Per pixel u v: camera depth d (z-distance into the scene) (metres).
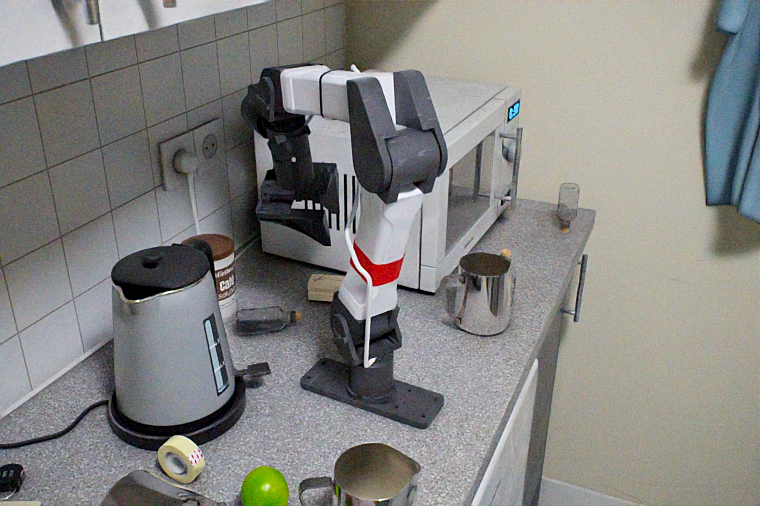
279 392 1.048
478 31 1.610
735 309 1.622
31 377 1.033
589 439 1.913
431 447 0.947
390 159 0.800
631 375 1.790
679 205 1.582
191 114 1.252
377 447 0.800
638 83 1.518
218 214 1.379
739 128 1.465
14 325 0.989
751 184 1.382
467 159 1.296
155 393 0.915
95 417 0.997
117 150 1.106
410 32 1.674
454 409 1.016
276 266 1.390
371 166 0.813
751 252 1.560
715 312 1.643
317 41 1.605
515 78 1.618
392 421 0.992
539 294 1.300
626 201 1.626
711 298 1.634
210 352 0.934
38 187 0.983
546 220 1.585
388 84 0.846
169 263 0.915
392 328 1.008
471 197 1.362
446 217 1.251
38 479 0.893
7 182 0.937
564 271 1.378
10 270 0.966
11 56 0.557
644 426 1.831
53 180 1.005
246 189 1.452
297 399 1.034
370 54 1.735
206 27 1.246
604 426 1.878
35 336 1.026
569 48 1.546
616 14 1.483
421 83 0.837
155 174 1.195
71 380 1.070
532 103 1.624
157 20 0.695
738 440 1.743
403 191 0.855
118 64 1.076
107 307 1.149
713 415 1.744
